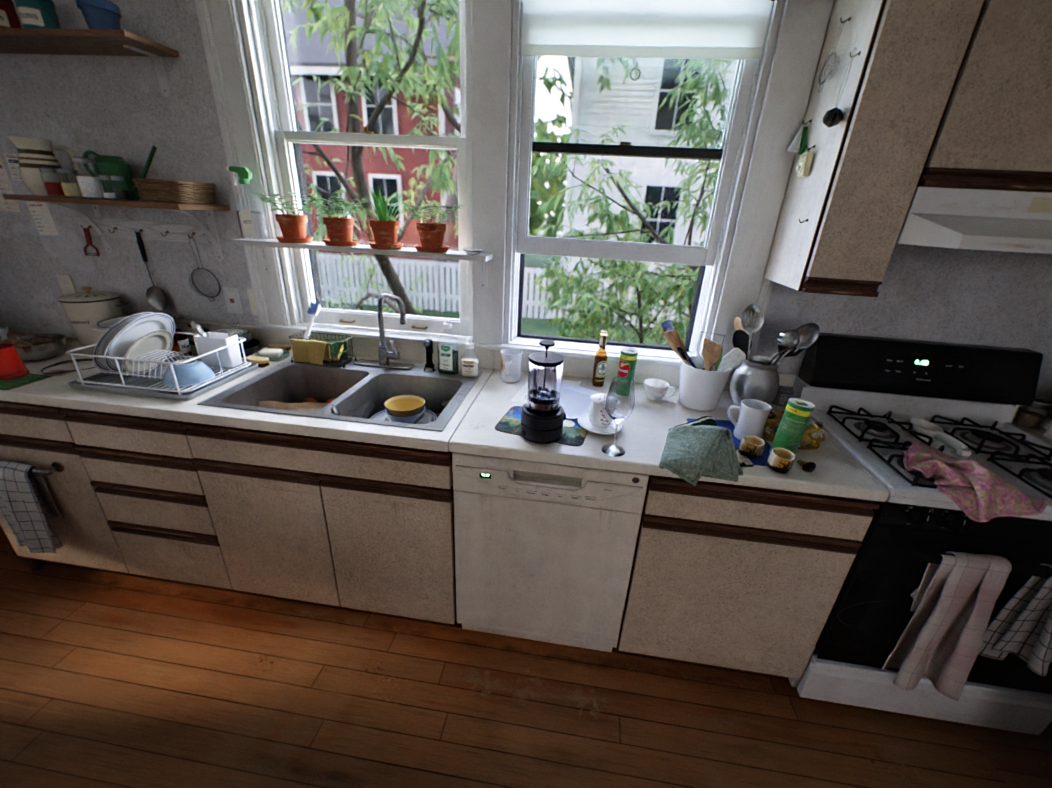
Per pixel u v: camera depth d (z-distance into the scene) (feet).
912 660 4.051
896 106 3.629
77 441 4.925
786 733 4.673
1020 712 4.534
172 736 4.357
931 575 3.885
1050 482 4.043
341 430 4.301
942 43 3.440
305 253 6.136
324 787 4.041
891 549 3.993
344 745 4.361
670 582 4.570
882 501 3.825
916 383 5.131
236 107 5.266
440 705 4.756
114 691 4.718
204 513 5.101
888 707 4.755
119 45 4.882
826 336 5.208
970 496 3.710
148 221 5.987
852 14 3.863
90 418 4.809
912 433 4.899
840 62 3.983
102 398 4.662
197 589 5.982
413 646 5.373
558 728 4.604
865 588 4.196
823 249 4.110
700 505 4.159
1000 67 3.449
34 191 5.445
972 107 3.566
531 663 5.249
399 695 4.830
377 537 4.880
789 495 3.974
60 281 6.582
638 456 4.111
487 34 4.652
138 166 5.763
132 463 4.937
